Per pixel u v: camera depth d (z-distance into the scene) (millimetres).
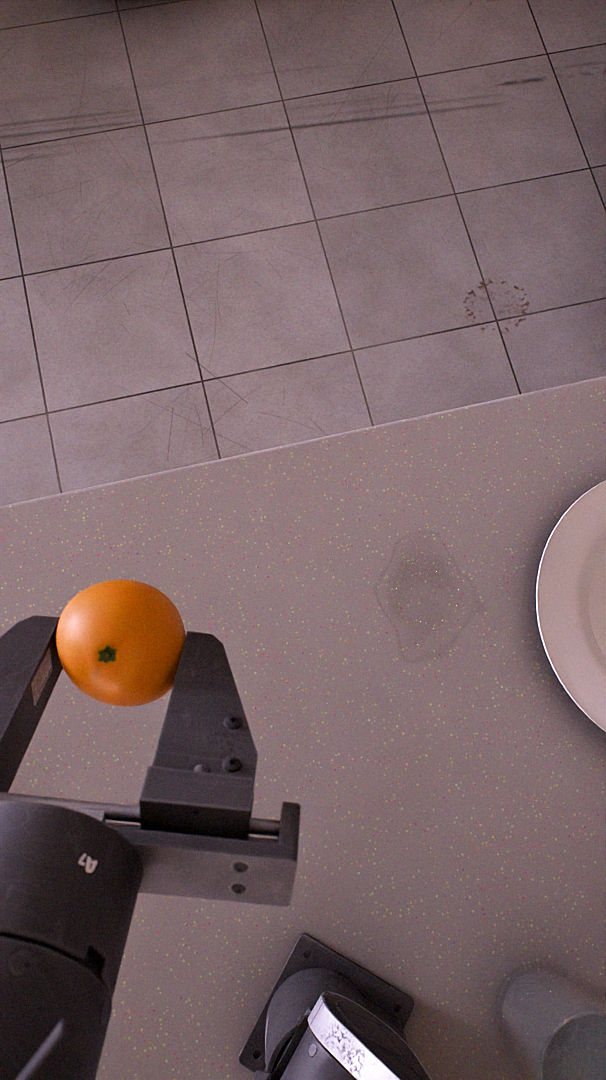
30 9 1823
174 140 1752
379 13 1857
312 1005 459
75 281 1659
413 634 585
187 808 231
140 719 563
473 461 620
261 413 1603
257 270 1681
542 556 583
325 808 553
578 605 580
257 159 1748
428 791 559
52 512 598
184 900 536
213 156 1746
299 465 614
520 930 539
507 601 594
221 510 603
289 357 1635
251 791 236
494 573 599
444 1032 522
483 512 610
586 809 559
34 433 1575
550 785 563
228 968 526
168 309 1652
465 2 1874
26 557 589
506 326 1670
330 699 572
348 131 1775
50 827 210
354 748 564
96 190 1714
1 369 1605
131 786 552
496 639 587
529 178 1762
